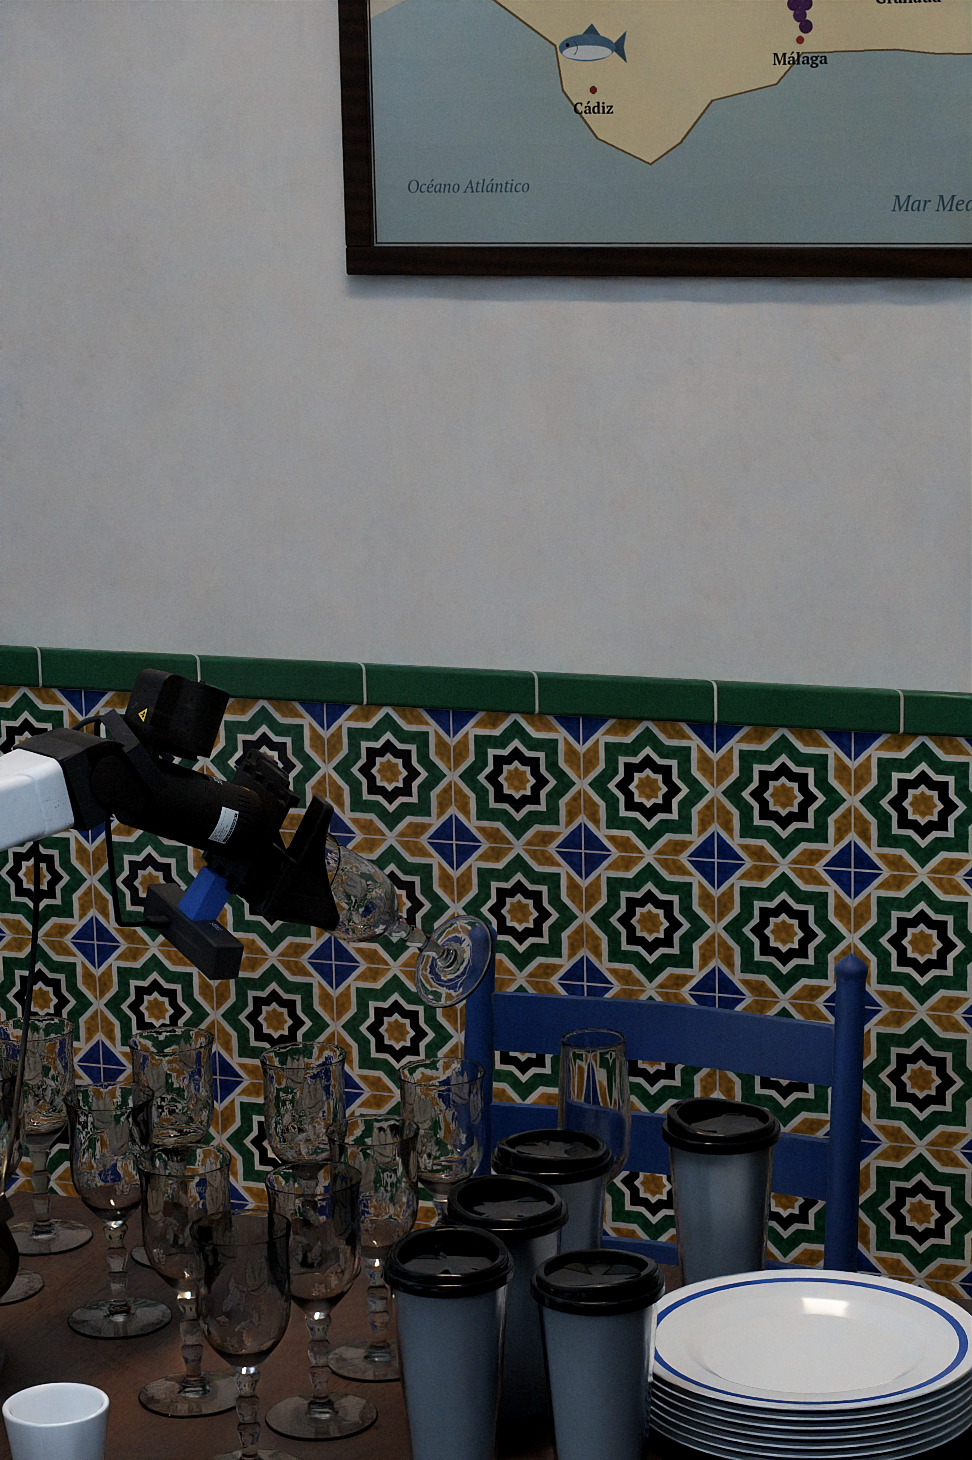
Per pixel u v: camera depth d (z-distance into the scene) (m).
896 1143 3.463
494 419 3.460
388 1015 3.644
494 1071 3.612
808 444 3.346
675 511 3.411
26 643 3.717
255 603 3.605
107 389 3.613
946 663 3.343
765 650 3.409
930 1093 3.437
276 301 3.520
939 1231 3.466
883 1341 2.417
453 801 3.560
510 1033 3.054
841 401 3.324
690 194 3.325
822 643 3.385
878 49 3.227
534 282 3.413
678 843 3.478
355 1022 3.660
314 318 3.509
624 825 3.495
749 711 3.410
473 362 3.455
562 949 3.552
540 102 3.360
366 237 3.449
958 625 3.330
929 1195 3.462
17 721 3.732
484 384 3.456
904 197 3.249
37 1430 2.247
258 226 3.509
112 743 2.429
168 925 2.568
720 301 3.346
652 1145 3.024
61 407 3.638
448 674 3.522
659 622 3.443
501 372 3.447
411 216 3.436
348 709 3.581
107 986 3.764
